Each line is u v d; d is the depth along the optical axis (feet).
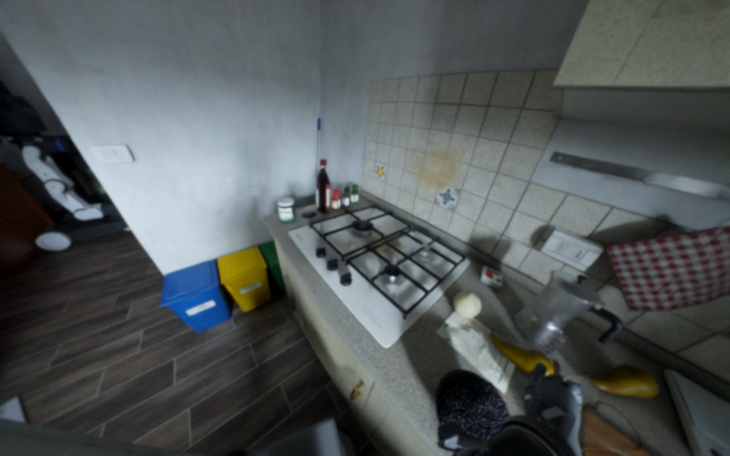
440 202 2.524
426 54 2.047
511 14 1.385
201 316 3.439
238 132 3.309
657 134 1.018
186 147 2.862
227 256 4.053
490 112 1.742
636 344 1.297
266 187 4.188
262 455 1.111
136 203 2.705
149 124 2.421
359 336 1.314
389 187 3.183
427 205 2.704
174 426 2.340
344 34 2.903
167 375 2.857
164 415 2.418
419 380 1.082
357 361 1.598
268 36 2.890
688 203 0.990
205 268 3.638
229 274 3.603
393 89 2.524
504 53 1.515
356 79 3.043
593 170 1.303
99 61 1.874
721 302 0.954
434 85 2.080
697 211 0.970
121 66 2.004
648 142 1.056
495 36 1.519
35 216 4.775
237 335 3.707
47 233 4.654
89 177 6.257
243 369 3.174
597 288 1.447
